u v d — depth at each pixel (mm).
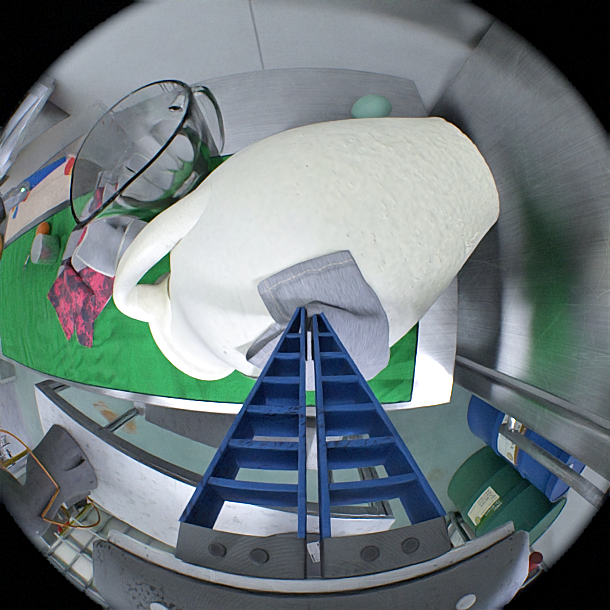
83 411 1294
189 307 172
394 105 355
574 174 114
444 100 343
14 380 1313
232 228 141
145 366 389
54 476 286
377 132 136
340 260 130
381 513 454
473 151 129
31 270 379
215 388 390
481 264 375
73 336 388
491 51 116
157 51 206
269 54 303
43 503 179
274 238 135
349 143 133
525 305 265
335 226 132
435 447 1277
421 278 152
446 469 1289
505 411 292
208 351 221
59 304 378
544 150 151
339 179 129
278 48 285
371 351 154
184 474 459
